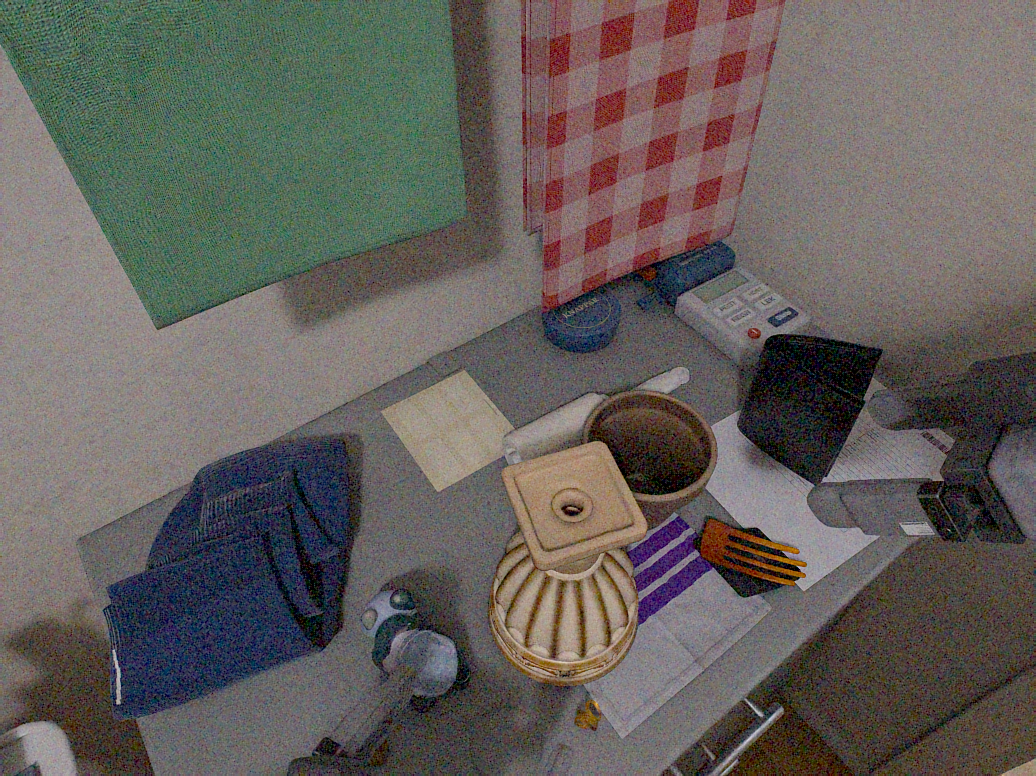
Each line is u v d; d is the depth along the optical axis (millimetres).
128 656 500
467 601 594
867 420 721
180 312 377
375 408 736
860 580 605
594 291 810
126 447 612
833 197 771
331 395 728
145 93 303
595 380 761
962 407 349
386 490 668
